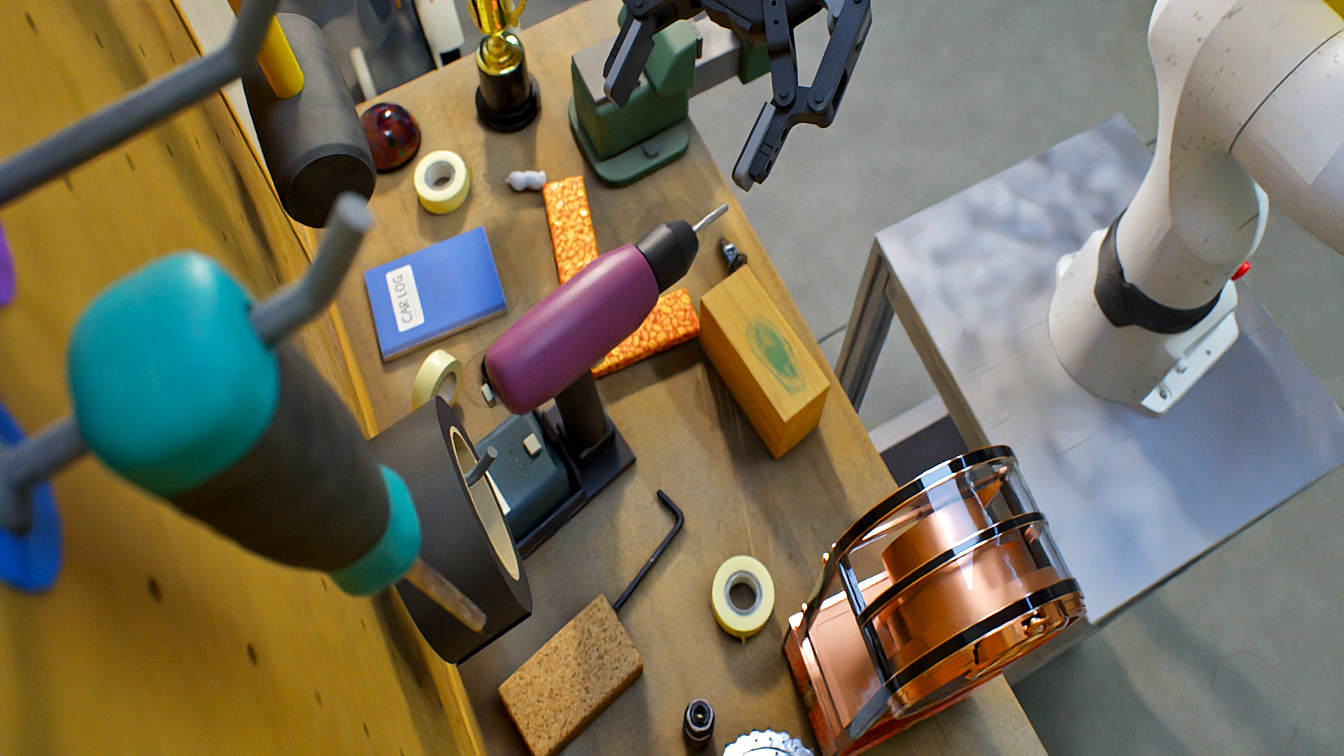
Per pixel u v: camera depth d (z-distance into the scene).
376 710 0.360
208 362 0.141
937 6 2.265
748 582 0.788
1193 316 0.880
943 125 2.111
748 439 0.851
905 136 2.095
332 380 0.598
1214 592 1.678
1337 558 1.711
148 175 0.321
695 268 0.926
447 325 0.884
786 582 0.797
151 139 0.346
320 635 0.317
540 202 0.955
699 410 0.862
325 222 0.520
